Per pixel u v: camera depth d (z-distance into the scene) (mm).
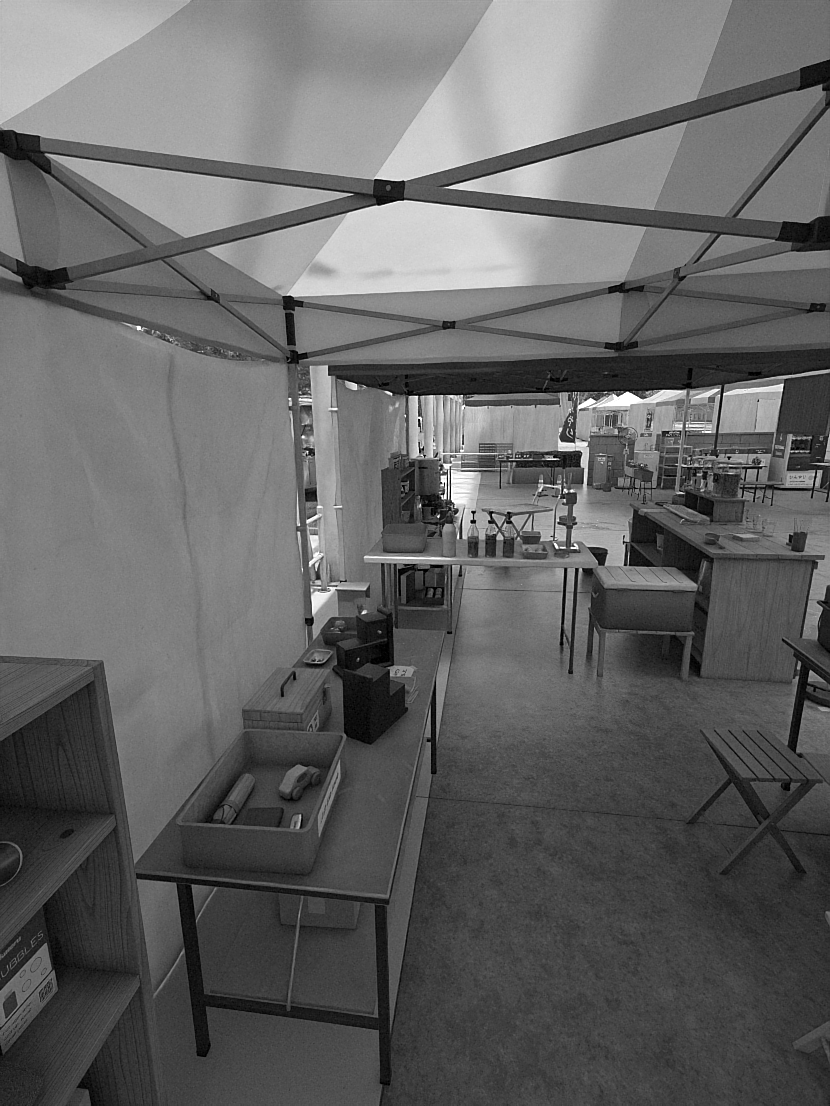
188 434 1789
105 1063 954
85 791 819
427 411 14351
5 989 786
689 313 2338
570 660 3642
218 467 1981
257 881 1207
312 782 1495
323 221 1989
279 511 2583
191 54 1087
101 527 1390
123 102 1137
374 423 4659
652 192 1870
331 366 3235
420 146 1757
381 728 1740
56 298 1227
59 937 898
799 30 1395
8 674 745
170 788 1743
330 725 1809
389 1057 1422
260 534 2438
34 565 1201
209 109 1231
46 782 825
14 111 1070
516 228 2032
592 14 1383
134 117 1183
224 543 2075
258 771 1572
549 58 1477
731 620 3469
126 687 1490
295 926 1653
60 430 1249
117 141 1232
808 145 1671
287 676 1817
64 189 1250
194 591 1814
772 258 2176
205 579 1912
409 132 1726
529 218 1980
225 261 1985
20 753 818
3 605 1159
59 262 1235
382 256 2234
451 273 2319
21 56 969
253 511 2270
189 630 1830
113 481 1476
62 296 1243
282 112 1324
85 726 790
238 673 2186
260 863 1223
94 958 899
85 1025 823
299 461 2693
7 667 766
